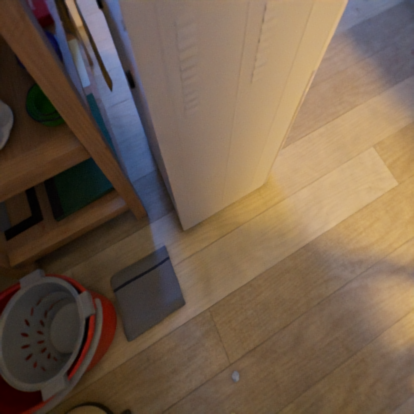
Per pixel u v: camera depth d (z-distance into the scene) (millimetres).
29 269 826
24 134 521
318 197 969
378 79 1131
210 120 465
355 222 941
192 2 276
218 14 304
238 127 537
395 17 1240
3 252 753
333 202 963
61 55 570
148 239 920
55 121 510
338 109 1084
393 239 923
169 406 772
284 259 900
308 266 894
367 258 902
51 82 386
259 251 908
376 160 1015
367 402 776
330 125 1061
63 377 551
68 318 704
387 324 840
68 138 519
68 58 579
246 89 448
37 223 779
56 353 669
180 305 842
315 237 924
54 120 503
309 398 779
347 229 933
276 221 941
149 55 299
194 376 795
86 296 596
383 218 945
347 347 820
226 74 392
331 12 405
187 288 871
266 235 925
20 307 610
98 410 734
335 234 927
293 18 372
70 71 569
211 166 616
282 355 813
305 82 534
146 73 316
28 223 778
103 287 871
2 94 550
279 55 422
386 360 809
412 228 935
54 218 762
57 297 674
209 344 821
